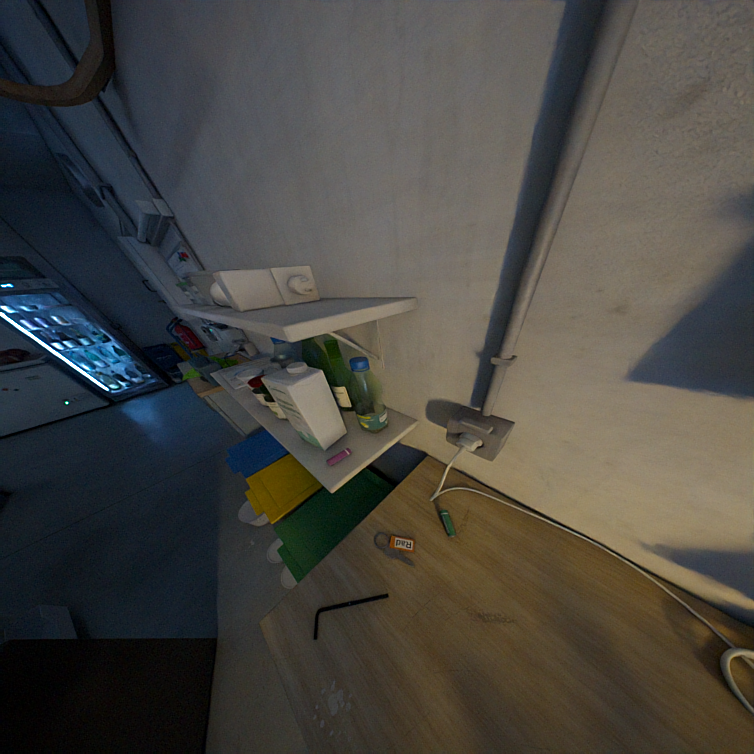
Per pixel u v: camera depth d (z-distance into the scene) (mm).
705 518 225
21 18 574
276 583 914
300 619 296
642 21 109
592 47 113
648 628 262
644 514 266
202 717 622
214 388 985
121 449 1827
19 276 1940
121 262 2585
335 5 177
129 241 1092
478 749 206
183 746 553
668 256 145
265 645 759
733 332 147
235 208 451
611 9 104
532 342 232
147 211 675
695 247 137
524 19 129
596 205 152
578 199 156
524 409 288
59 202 2167
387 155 216
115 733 461
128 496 1385
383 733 218
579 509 330
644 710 216
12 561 1090
